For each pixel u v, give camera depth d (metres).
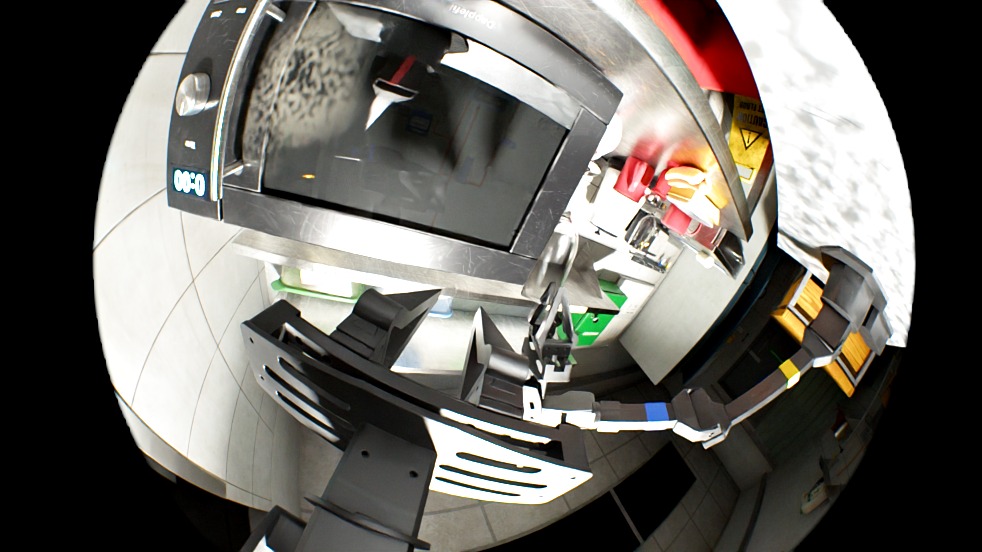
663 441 1.844
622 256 1.101
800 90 0.058
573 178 0.255
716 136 0.209
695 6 0.365
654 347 1.343
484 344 0.118
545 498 0.076
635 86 0.204
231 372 0.321
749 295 1.130
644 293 1.359
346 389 0.056
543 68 0.179
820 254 0.203
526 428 0.081
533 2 0.131
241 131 0.109
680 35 0.451
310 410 0.064
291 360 0.055
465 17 0.134
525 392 0.330
